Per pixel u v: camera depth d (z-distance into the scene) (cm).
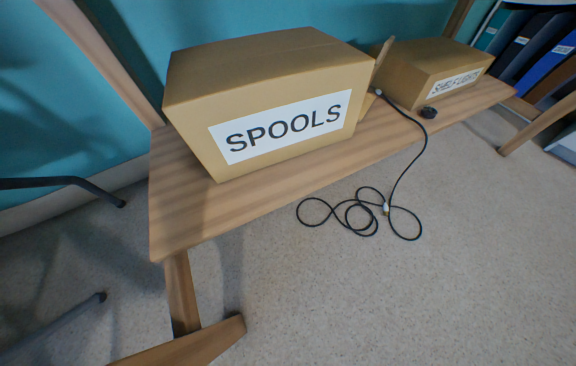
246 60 23.6
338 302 37.8
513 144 57.5
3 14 23.2
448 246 43.7
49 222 48.8
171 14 32.4
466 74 42.6
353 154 34.1
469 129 71.6
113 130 43.4
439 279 39.3
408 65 37.3
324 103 26.2
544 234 43.8
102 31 24.7
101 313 35.5
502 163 60.1
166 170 32.7
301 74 21.0
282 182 30.7
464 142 66.7
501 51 88.7
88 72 32.1
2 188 24.8
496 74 79.3
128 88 31.4
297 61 22.9
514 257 40.8
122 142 47.0
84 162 44.9
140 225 48.6
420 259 42.3
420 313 35.6
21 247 44.1
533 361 29.1
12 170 36.7
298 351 32.8
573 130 56.7
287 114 25.0
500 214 48.2
